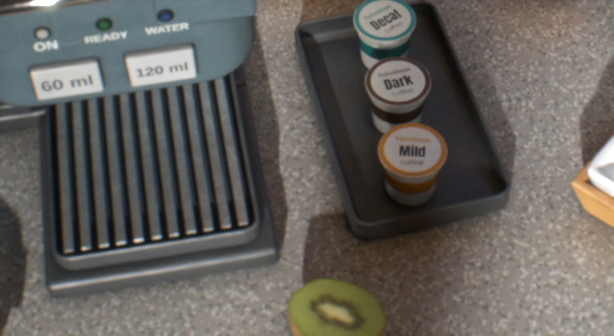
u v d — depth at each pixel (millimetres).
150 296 725
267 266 748
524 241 775
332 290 703
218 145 784
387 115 805
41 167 764
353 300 699
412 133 776
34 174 784
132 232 729
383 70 813
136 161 769
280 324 719
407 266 756
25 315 707
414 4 896
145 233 730
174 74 587
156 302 723
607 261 767
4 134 807
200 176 746
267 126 830
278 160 809
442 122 838
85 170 743
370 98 810
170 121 795
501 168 791
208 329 712
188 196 734
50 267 709
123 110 779
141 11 556
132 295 725
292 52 881
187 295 728
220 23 579
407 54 882
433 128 833
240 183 744
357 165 806
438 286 746
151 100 807
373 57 853
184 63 582
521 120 849
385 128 820
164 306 721
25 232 751
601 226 787
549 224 786
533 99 863
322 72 864
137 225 716
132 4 551
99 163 747
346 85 856
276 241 739
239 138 784
